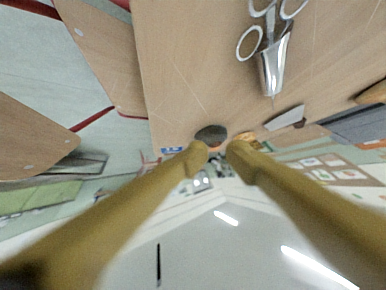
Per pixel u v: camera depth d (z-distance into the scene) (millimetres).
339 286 1084
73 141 230
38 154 174
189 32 79
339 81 184
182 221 3337
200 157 66
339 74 165
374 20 98
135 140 1189
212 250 1935
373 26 103
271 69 106
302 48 110
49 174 832
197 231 2672
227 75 123
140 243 2635
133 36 192
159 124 198
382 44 127
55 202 1932
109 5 293
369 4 85
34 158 170
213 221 3010
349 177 1629
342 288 1065
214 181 5048
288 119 291
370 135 526
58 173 889
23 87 444
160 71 103
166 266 1799
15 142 144
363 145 1471
